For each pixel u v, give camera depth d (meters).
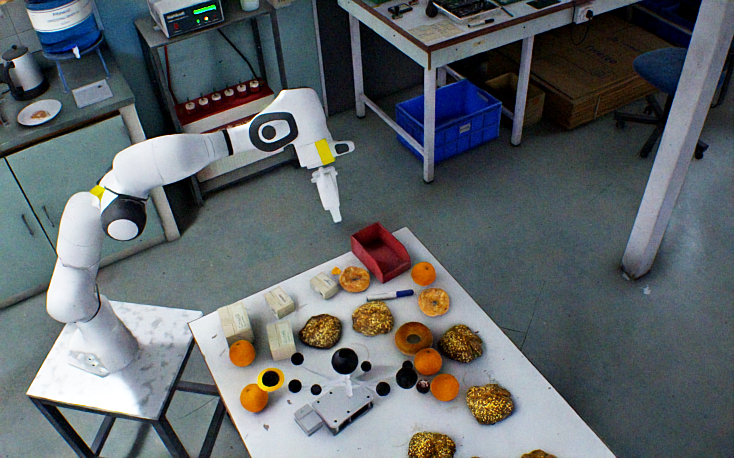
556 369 2.475
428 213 3.172
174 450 1.830
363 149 3.586
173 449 1.826
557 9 2.985
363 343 1.703
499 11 2.929
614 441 2.234
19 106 2.554
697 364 2.440
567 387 2.413
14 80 2.525
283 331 1.684
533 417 1.512
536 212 3.134
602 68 3.696
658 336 2.552
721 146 3.445
